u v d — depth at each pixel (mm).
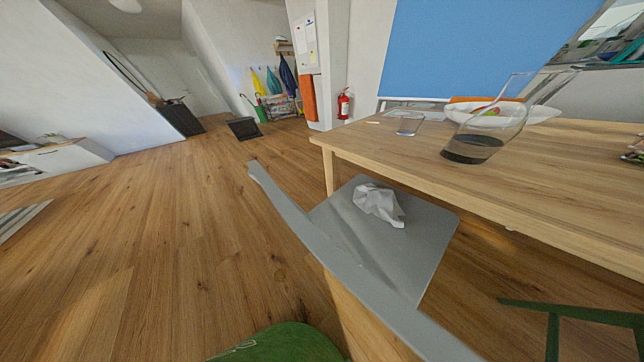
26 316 636
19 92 1557
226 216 1029
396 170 372
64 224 1094
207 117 4531
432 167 364
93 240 949
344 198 600
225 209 1088
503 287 588
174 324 575
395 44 1009
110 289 699
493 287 590
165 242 892
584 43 1882
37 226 1100
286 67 2979
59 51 1566
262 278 685
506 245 719
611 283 571
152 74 3647
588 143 398
